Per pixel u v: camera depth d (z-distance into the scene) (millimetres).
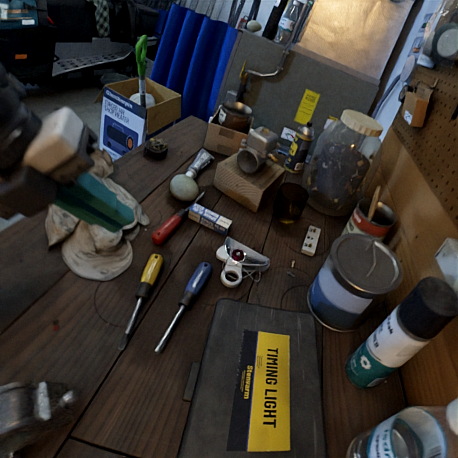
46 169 119
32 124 115
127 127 1170
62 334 136
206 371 157
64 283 181
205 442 100
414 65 875
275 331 241
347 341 321
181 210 417
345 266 354
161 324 219
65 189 149
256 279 378
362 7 1159
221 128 688
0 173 88
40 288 156
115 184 381
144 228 345
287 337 239
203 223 433
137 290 241
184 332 226
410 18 1332
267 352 208
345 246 401
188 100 1674
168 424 122
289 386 177
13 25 814
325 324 337
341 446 159
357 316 329
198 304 278
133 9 1952
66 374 109
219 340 197
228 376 163
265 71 1151
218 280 338
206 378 151
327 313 336
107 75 1844
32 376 91
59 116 135
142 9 2139
